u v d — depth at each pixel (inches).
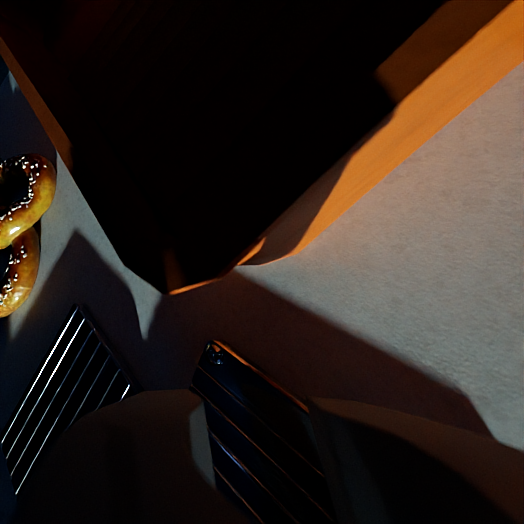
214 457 4.82
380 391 4.21
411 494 2.12
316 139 2.77
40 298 9.01
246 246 2.85
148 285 6.86
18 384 8.45
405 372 4.13
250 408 4.72
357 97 2.68
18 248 9.33
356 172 3.89
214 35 5.57
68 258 8.80
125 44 8.24
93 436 2.22
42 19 14.43
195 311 6.02
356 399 4.32
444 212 4.37
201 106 5.00
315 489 4.07
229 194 3.98
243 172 3.97
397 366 4.18
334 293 4.80
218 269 2.94
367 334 4.44
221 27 5.53
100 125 7.36
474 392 3.78
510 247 3.95
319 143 2.75
